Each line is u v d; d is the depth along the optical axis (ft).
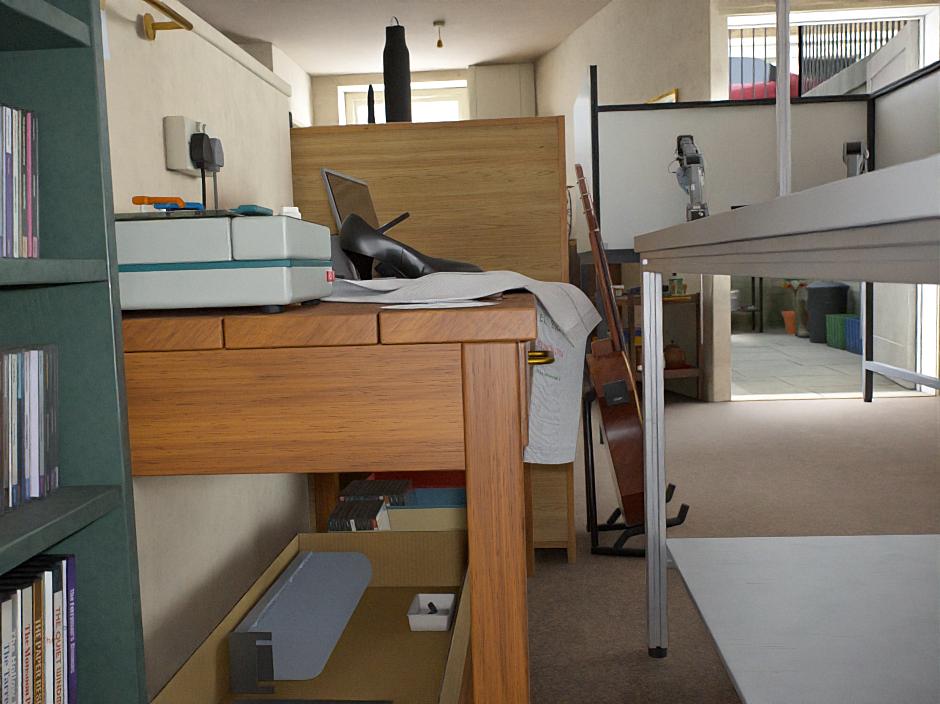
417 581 5.746
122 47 4.518
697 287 17.095
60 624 2.575
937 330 16.372
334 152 7.771
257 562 6.448
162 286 2.946
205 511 5.468
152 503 4.719
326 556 5.606
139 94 4.701
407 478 7.514
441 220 7.764
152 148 4.845
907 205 1.668
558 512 7.928
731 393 17.678
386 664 4.624
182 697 3.837
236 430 2.951
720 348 16.614
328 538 5.759
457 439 2.906
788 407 15.801
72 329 2.627
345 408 2.921
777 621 4.599
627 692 5.533
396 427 2.915
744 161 15.925
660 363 5.819
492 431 2.843
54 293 2.621
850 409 15.378
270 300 2.948
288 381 2.925
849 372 20.257
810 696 3.804
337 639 4.695
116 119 4.429
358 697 4.280
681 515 8.041
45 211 2.601
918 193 1.620
